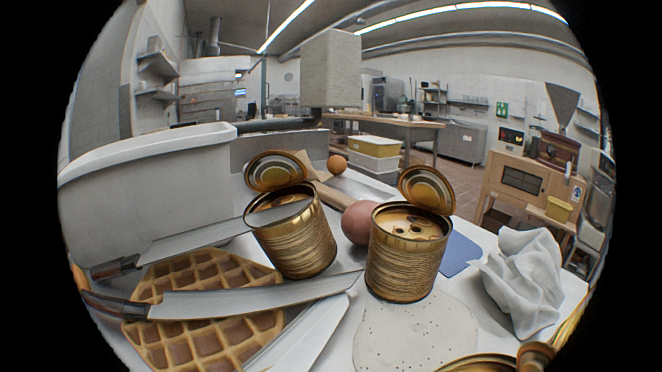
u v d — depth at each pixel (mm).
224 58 3249
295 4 3184
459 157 4157
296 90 8184
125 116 986
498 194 1462
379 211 213
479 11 2380
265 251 191
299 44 5500
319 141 664
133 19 658
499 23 2484
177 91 2979
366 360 120
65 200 77
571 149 827
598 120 1237
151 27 1039
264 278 185
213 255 207
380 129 3095
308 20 4093
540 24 1549
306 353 114
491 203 1878
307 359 110
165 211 191
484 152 4124
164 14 1279
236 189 443
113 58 1080
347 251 259
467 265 216
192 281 169
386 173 2417
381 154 2309
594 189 602
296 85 8109
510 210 2094
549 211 963
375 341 136
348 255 252
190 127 390
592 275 445
